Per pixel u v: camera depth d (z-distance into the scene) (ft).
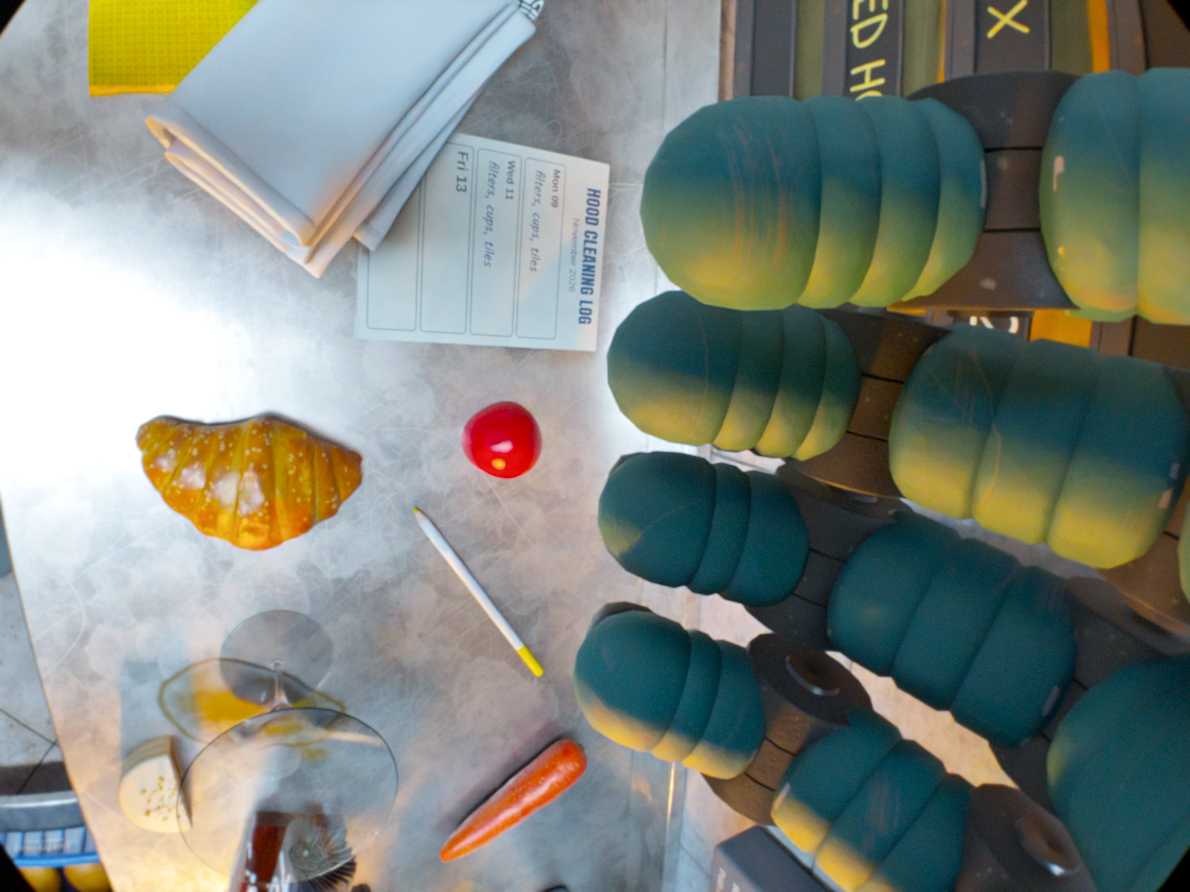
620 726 0.191
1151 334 0.668
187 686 1.335
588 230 1.599
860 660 0.184
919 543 0.175
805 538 0.189
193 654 1.331
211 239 1.200
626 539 0.192
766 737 0.190
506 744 1.802
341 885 1.229
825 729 0.182
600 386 1.718
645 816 2.014
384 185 1.215
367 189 1.201
